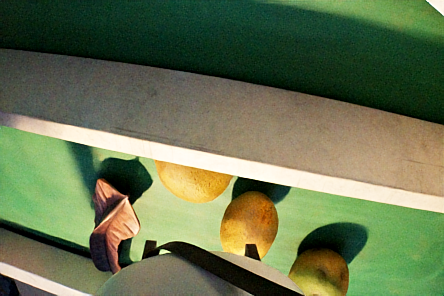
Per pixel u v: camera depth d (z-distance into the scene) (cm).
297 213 27.0
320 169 15.1
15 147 28.6
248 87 18.3
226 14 16.5
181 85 18.1
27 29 19.1
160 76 18.5
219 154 15.3
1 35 19.7
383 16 14.8
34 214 38.0
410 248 28.0
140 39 18.4
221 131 16.1
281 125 16.7
